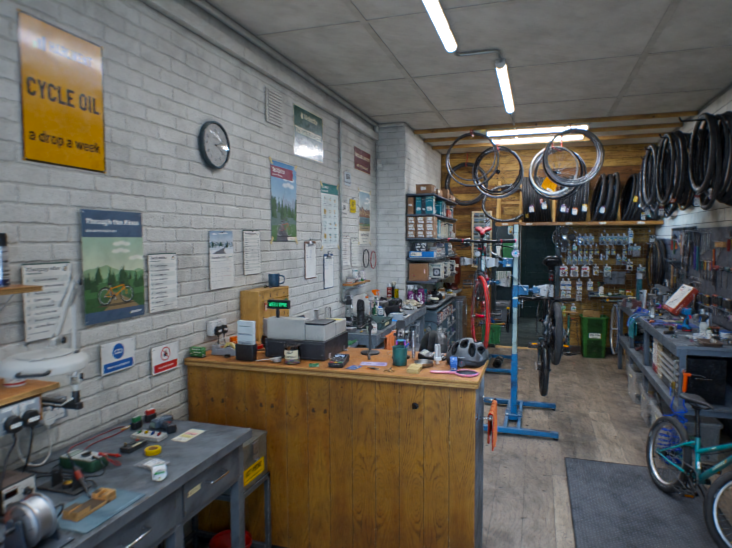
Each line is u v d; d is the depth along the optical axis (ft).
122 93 8.024
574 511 10.884
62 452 6.936
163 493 5.945
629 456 13.645
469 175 27.204
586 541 9.806
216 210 10.422
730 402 13.396
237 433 7.590
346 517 8.790
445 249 23.454
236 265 11.146
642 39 11.786
